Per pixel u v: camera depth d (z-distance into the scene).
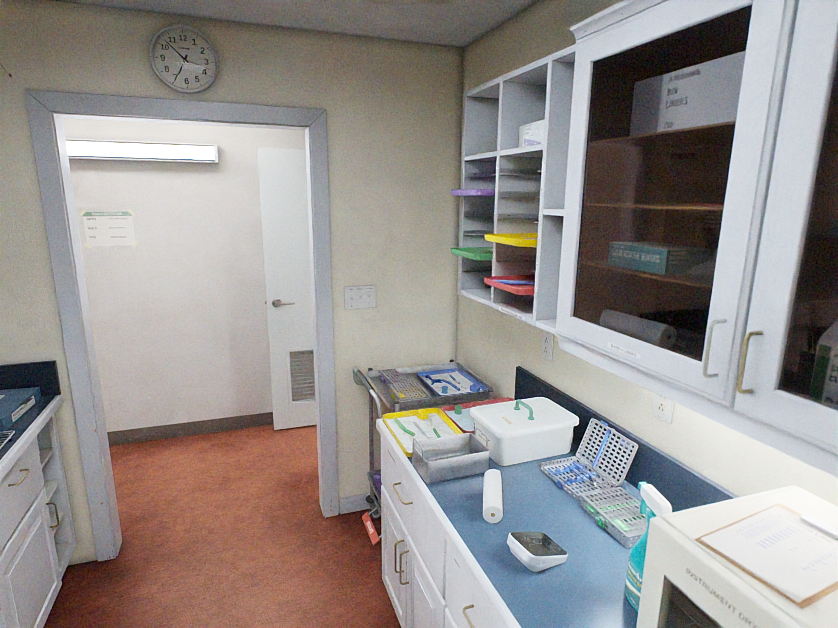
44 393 2.266
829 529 0.862
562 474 1.676
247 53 2.259
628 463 1.572
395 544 1.862
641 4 1.056
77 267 2.239
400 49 2.471
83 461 2.383
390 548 2.069
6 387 2.212
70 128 3.181
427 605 1.663
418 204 2.670
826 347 0.845
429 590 1.630
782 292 0.821
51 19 2.008
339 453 2.829
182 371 3.716
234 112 2.277
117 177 3.321
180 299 3.606
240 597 2.294
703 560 0.809
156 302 3.559
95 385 2.380
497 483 1.523
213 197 3.535
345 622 2.166
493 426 1.714
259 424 3.990
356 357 2.740
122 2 2.006
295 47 2.317
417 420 2.059
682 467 1.425
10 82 2.009
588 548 1.326
